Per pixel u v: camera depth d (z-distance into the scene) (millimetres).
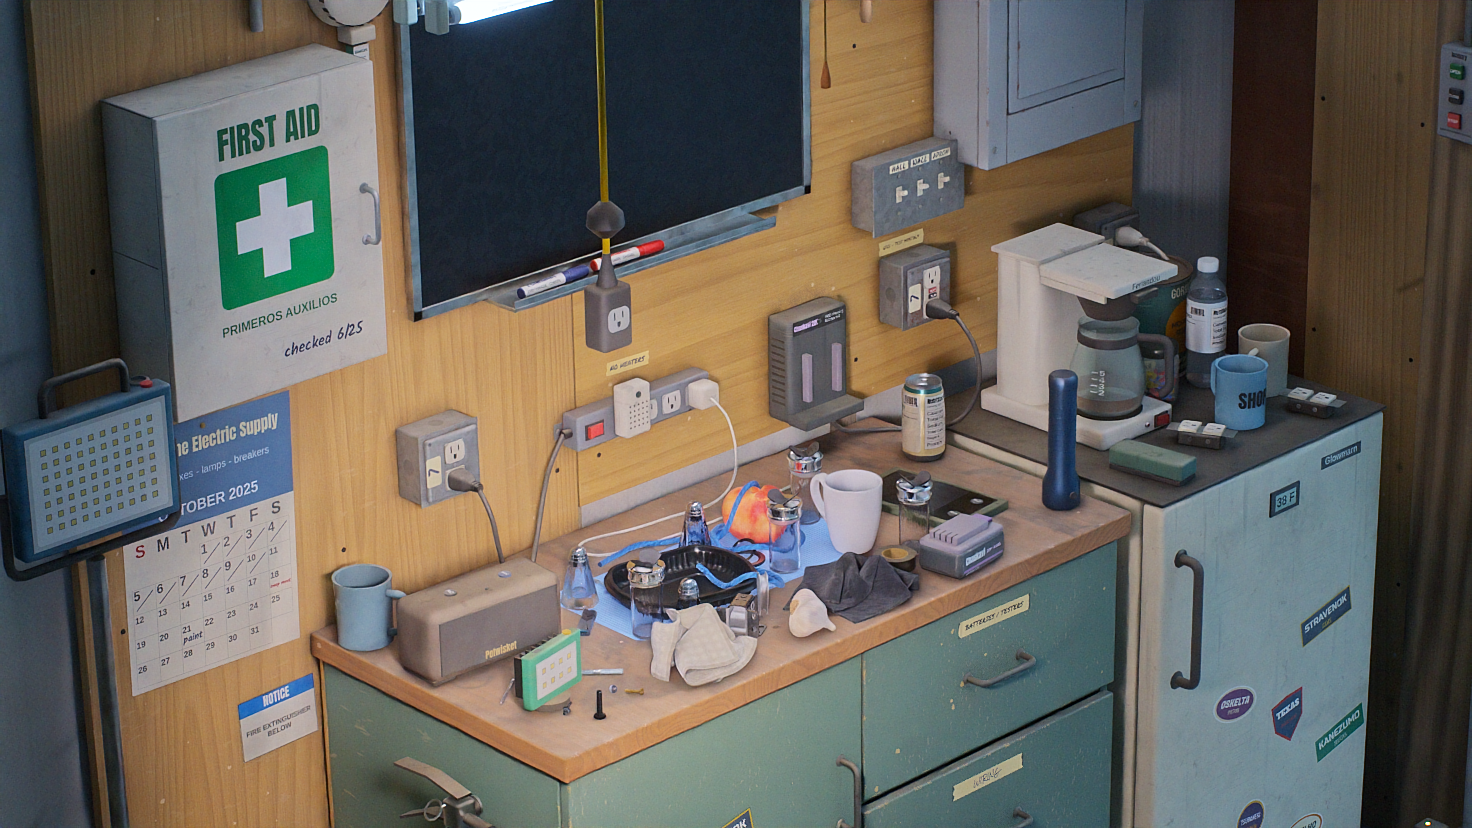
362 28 4838
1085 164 6000
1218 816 5755
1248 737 5757
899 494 5268
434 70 4969
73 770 4921
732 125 5392
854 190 5616
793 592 5166
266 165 4671
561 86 5138
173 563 4890
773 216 5412
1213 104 6273
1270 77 6207
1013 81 5642
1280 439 5667
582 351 5317
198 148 4589
